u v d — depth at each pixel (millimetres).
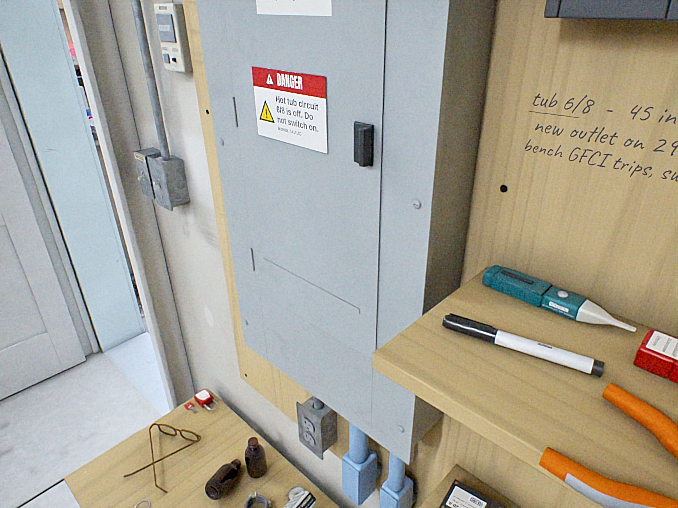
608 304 484
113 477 1141
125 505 1078
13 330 2044
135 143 1165
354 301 608
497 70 476
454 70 439
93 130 2665
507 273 516
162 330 1404
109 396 2114
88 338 2332
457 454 733
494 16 459
